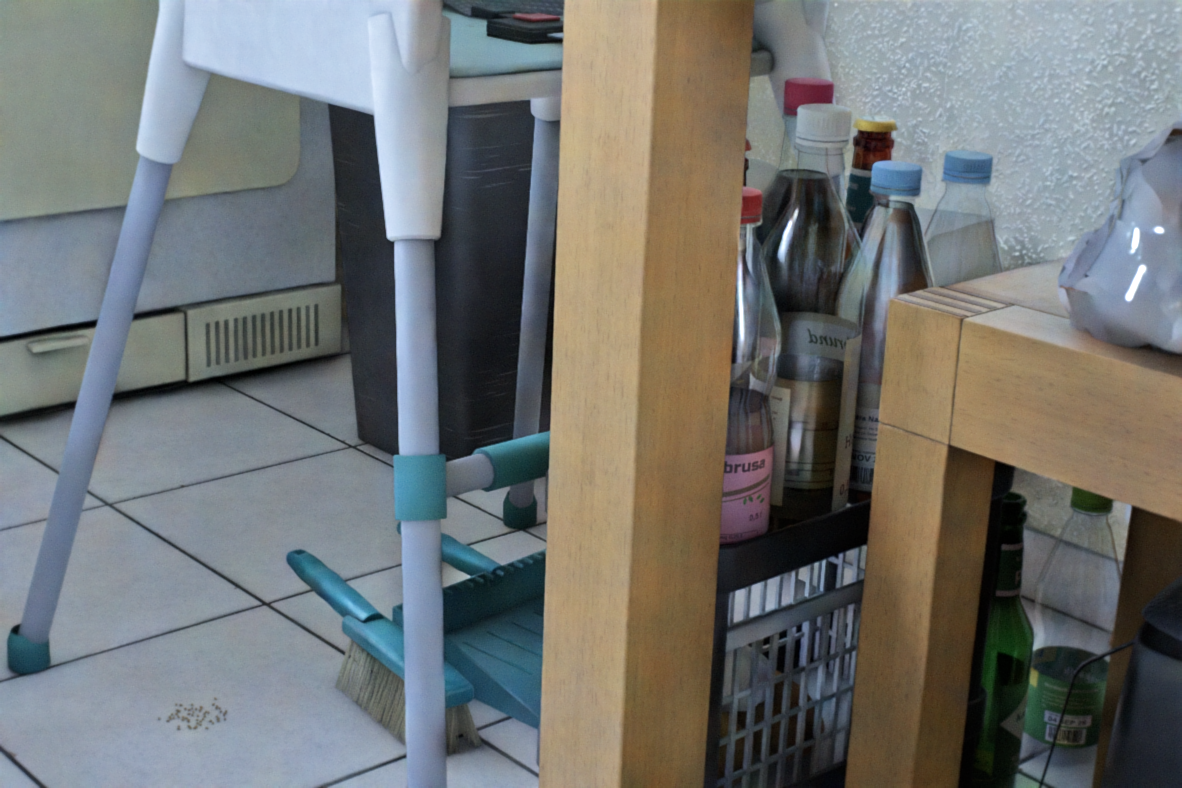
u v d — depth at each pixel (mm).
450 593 1603
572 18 944
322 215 2314
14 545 1782
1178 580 1061
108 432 2097
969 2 1684
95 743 1425
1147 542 1290
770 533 1094
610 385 973
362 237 2000
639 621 1005
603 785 1041
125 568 1741
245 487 1951
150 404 2195
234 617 1648
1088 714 1424
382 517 1885
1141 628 1058
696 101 930
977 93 1695
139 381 2188
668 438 982
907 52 1747
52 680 1521
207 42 1290
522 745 1448
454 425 1955
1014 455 994
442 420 1967
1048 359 966
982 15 1675
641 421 965
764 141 1907
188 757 1410
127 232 1385
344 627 1515
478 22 1396
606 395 977
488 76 1185
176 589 1700
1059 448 972
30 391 2097
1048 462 978
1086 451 960
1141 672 1034
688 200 945
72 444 1454
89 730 1444
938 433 1029
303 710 1488
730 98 946
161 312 2247
